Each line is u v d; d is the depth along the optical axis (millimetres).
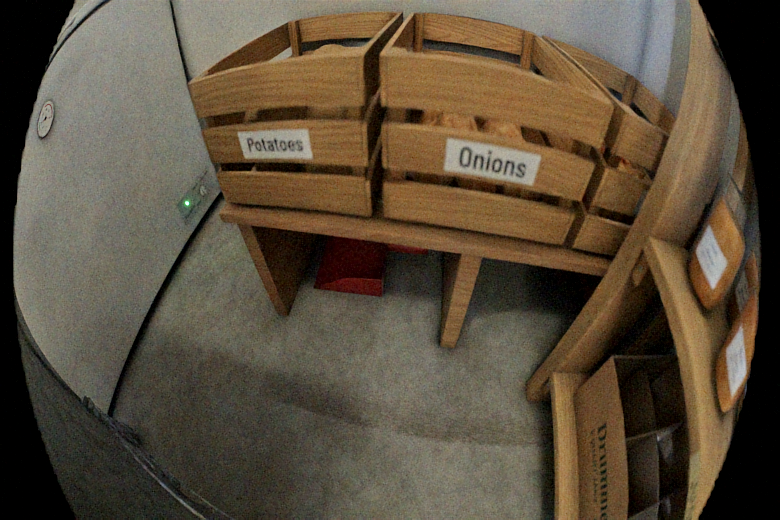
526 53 507
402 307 710
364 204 422
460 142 328
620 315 318
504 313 688
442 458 497
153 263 676
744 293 95
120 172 504
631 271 264
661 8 262
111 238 499
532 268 770
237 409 550
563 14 451
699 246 159
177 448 473
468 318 685
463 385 586
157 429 489
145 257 640
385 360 628
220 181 443
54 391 129
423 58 272
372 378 603
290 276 691
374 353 639
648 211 228
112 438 266
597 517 242
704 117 114
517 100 277
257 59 480
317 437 526
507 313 687
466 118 409
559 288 724
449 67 273
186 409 534
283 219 457
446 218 409
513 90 271
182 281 769
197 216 871
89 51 269
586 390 373
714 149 122
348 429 537
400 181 392
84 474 87
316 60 291
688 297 170
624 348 527
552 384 439
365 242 842
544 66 441
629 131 248
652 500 195
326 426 540
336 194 419
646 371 311
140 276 622
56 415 95
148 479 251
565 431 380
